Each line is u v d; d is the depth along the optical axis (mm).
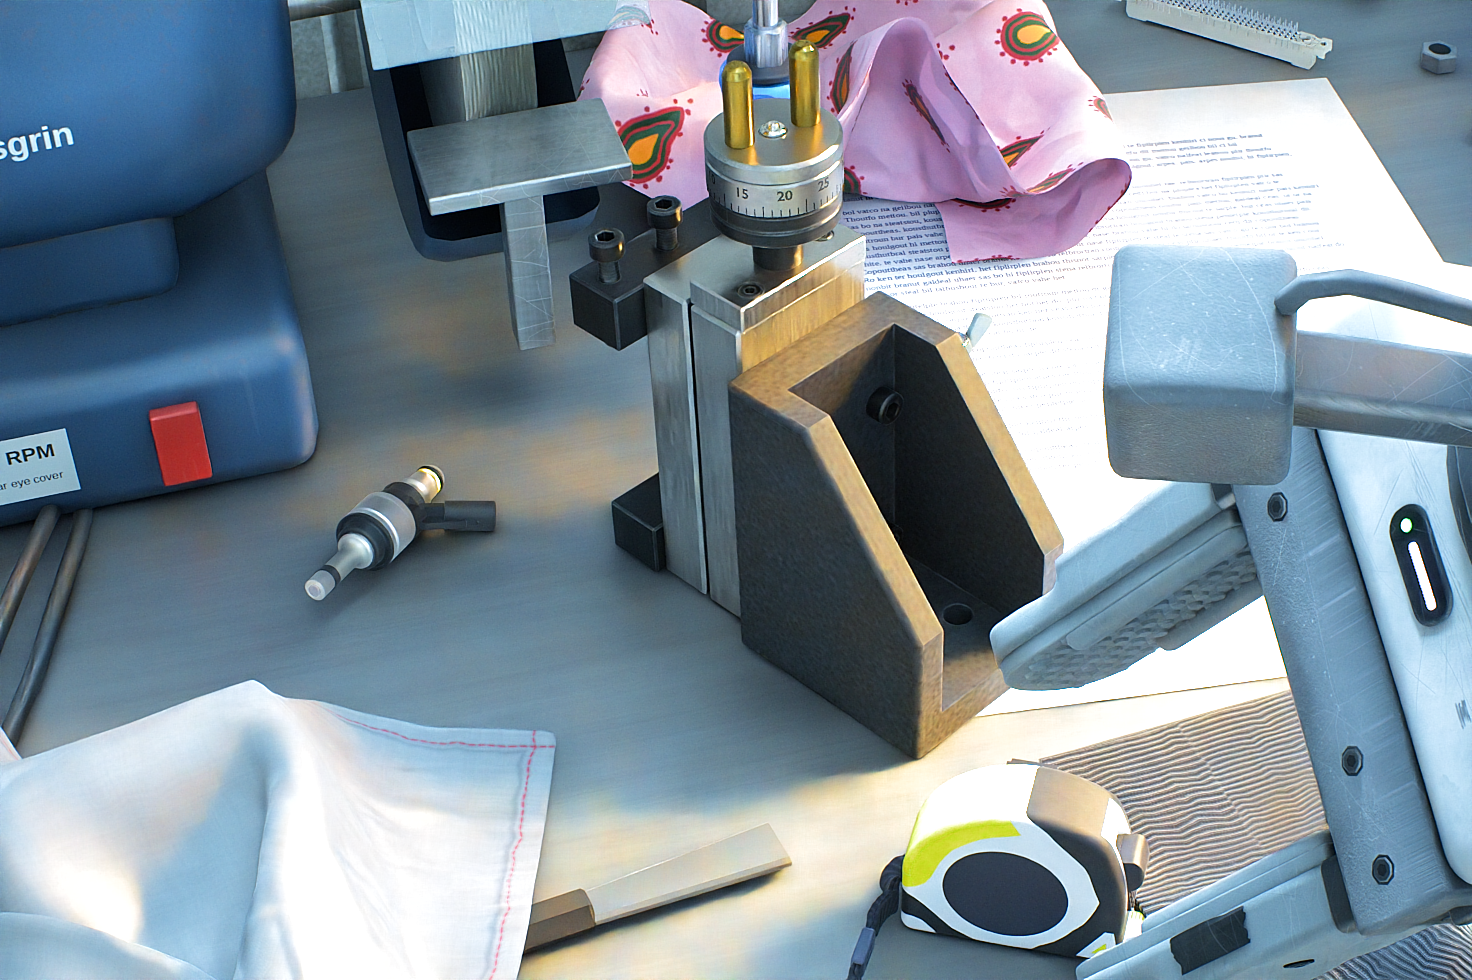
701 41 942
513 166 703
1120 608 427
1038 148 874
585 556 757
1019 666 450
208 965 603
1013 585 700
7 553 767
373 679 718
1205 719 689
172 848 609
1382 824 357
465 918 632
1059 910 617
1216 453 305
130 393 751
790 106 643
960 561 714
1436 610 349
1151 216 889
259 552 763
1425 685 351
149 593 750
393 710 708
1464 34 992
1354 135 930
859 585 662
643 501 748
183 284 783
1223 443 303
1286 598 378
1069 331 836
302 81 980
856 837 664
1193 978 404
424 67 836
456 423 810
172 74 705
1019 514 681
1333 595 369
